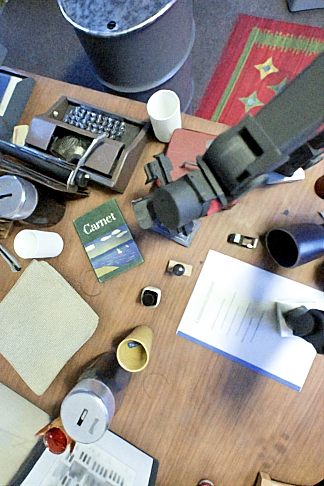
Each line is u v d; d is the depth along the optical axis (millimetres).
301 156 359
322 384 460
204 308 514
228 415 492
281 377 473
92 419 395
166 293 537
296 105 180
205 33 1324
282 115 188
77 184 487
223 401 496
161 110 522
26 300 543
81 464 459
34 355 529
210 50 1311
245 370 491
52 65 1531
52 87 642
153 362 532
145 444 524
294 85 178
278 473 464
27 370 530
